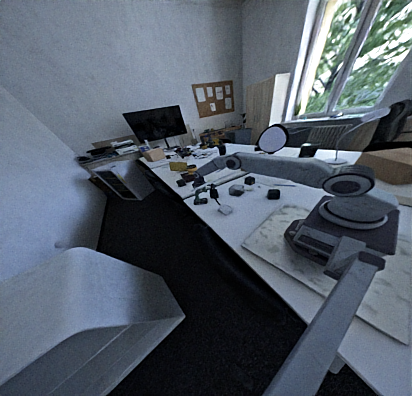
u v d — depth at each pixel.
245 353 0.679
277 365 0.631
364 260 0.187
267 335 0.719
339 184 0.277
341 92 2.286
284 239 0.521
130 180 2.141
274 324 0.751
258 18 2.424
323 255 0.401
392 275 0.366
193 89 2.944
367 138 1.945
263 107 2.915
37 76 1.954
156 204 2.174
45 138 2.014
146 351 0.733
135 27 2.096
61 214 1.332
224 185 1.039
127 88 2.465
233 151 1.878
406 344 0.268
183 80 2.778
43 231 1.056
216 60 2.834
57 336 0.286
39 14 1.693
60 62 1.973
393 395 0.233
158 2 2.055
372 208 0.268
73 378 0.536
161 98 2.789
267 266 0.458
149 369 0.689
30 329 0.305
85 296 0.377
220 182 1.063
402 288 0.340
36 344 0.279
